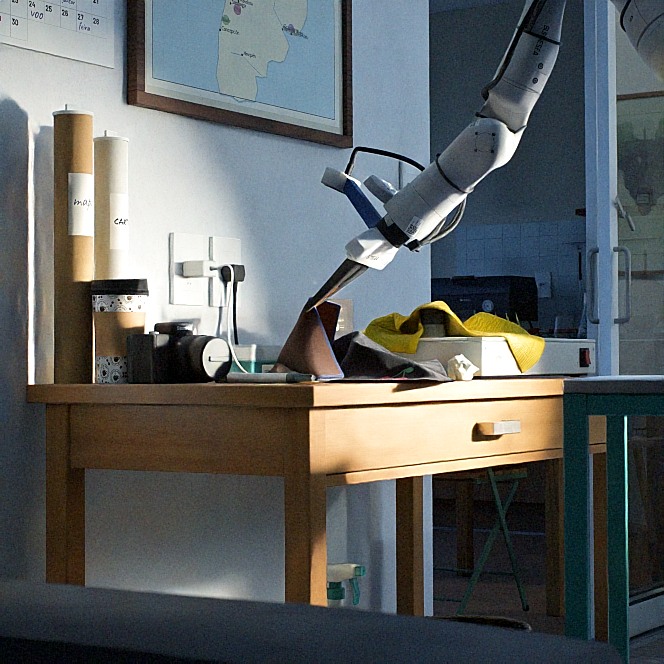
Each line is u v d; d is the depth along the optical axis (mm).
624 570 2250
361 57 3236
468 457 2497
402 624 327
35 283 2429
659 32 2091
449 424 2447
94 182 2448
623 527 2252
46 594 379
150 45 2651
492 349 2651
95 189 2443
